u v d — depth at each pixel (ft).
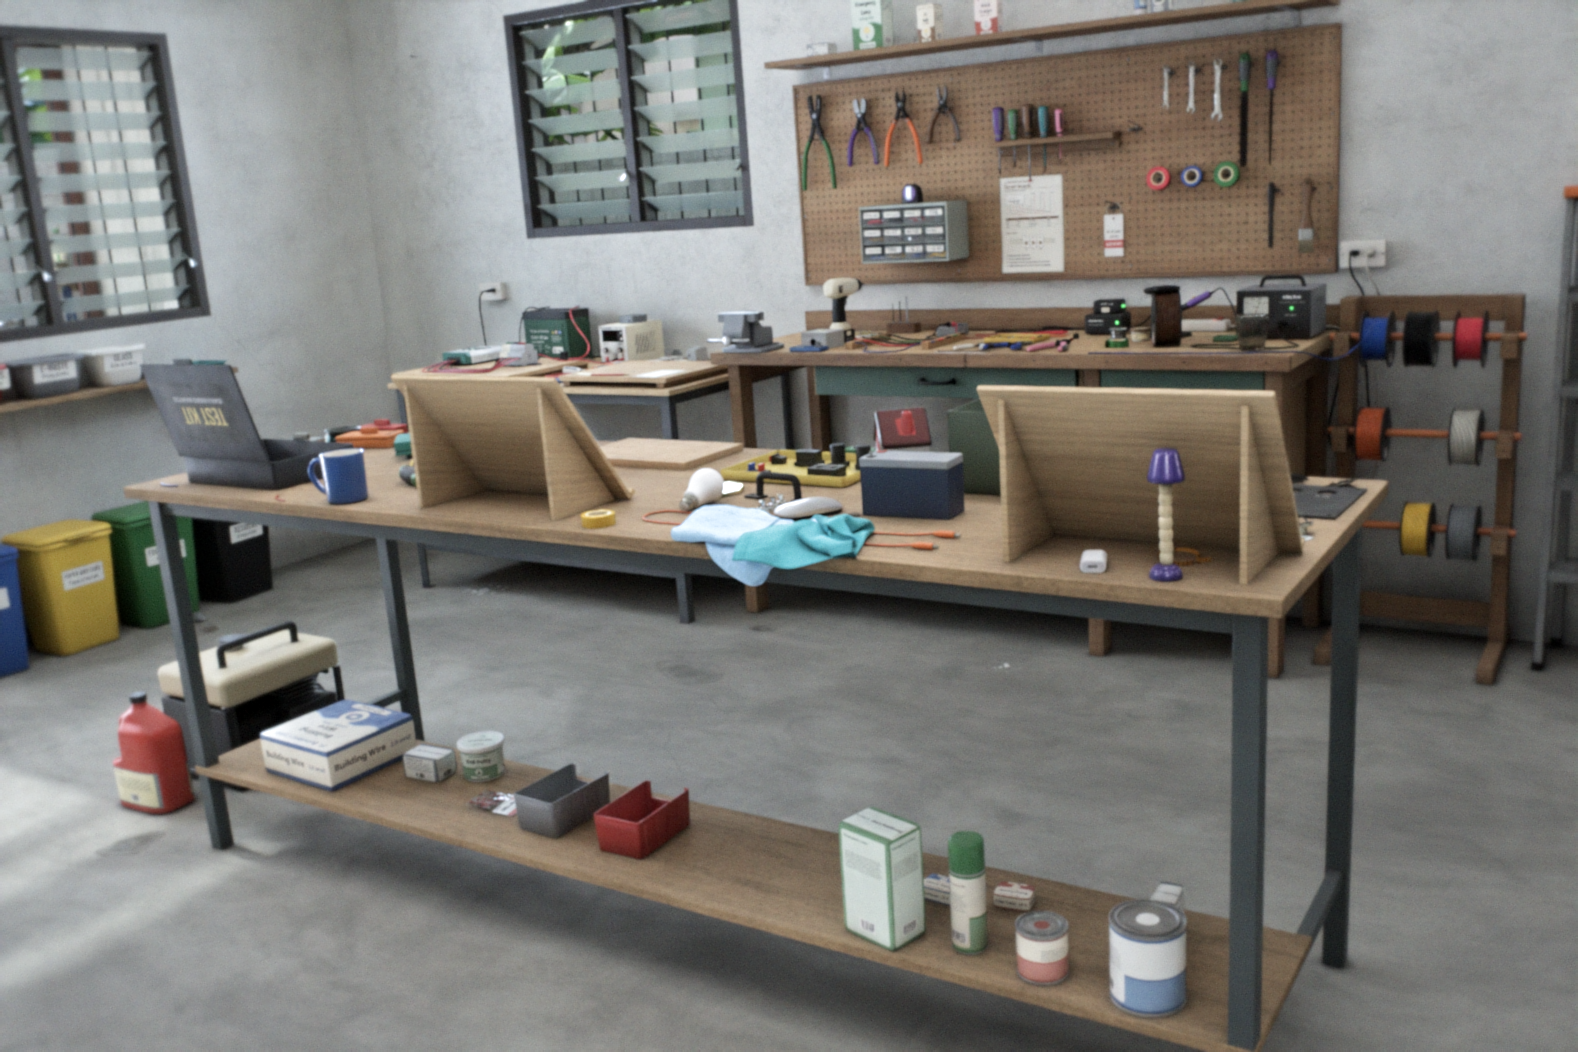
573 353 17.373
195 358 17.441
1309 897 8.577
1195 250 13.501
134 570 15.989
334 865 9.919
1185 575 5.835
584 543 7.375
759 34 15.532
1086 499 6.356
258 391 18.256
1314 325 12.366
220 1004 8.221
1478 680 11.771
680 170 16.759
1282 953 6.808
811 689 12.776
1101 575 5.921
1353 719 7.474
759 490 7.846
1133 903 6.564
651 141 16.859
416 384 8.044
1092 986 6.650
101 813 11.084
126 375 16.141
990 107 14.201
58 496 16.073
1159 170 13.306
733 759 11.314
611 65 17.158
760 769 11.081
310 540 19.133
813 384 15.942
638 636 14.686
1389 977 7.678
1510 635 12.772
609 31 16.975
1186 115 13.169
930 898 7.548
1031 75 13.890
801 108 15.384
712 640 14.384
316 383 19.026
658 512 7.680
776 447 16.747
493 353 17.145
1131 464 6.048
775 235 16.046
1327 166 12.601
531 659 14.177
